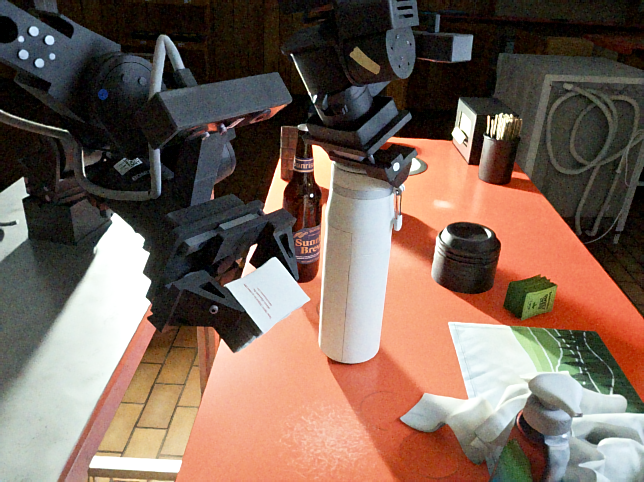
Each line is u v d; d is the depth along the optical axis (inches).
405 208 46.13
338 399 25.97
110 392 24.94
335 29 21.10
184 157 16.70
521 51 150.41
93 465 57.48
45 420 22.30
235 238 17.24
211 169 17.21
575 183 115.32
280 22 207.87
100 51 15.74
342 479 22.03
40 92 15.50
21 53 14.12
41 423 22.15
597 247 120.43
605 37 149.12
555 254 40.06
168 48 15.16
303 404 25.58
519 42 152.56
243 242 17.93
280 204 45.64
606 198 116.67
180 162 16.88
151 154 15.33
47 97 15.63
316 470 22.35
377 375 27.59
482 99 60.06
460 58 22.78
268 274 17.69
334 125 22.90
